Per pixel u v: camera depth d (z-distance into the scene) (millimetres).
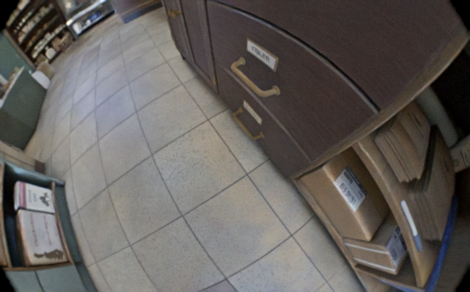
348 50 111
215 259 472
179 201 552
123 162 610
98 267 410
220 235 507
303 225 517
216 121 676
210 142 639
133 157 619
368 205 289
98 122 702
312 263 455
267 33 193
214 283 434
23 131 574
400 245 192
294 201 548
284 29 165
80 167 597
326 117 201
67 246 349
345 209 311
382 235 240
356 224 287
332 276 418
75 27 1337
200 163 607
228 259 472
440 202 95
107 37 1232
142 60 891
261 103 355
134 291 389
